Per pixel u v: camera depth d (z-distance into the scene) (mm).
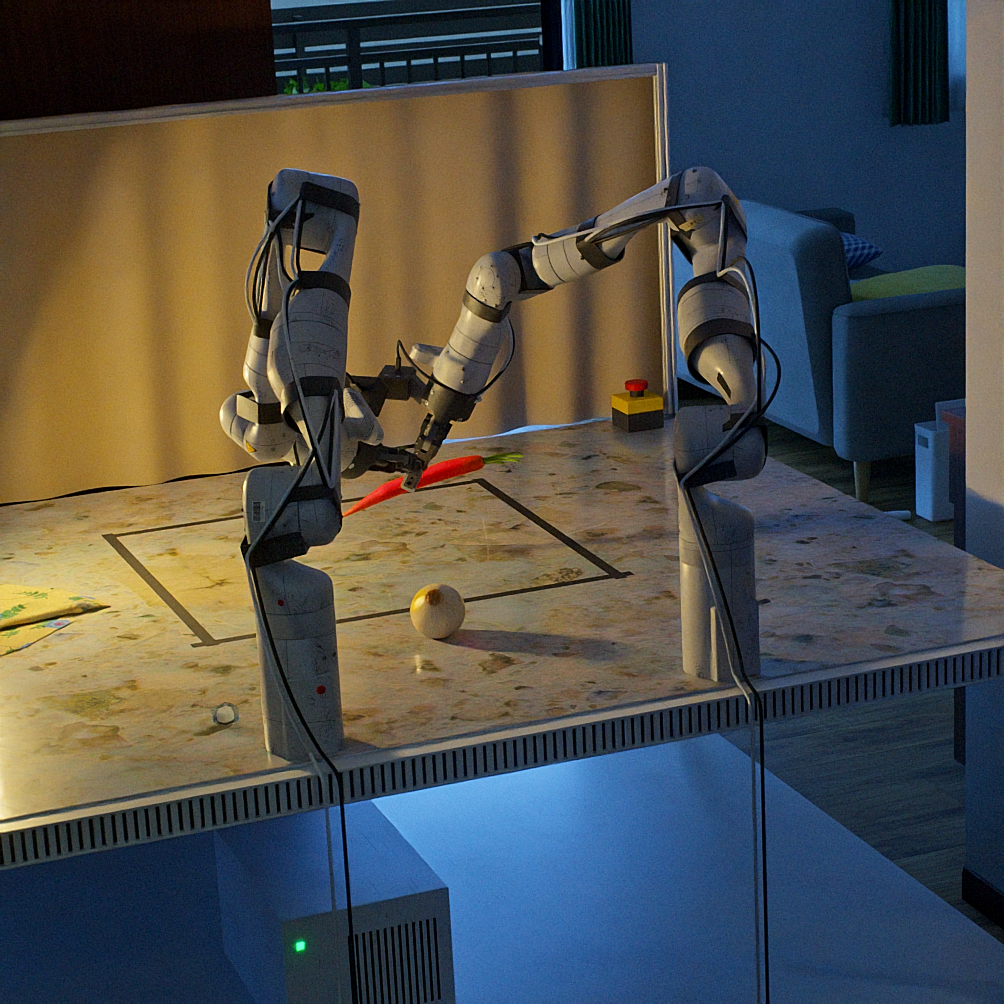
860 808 4548
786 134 7970
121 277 3935
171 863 3899
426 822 4006
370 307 4098
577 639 3171
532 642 3169
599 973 3458
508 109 4114
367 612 3322
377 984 3282
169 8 3980
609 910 3653
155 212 3937
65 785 2775
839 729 4936
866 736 4892
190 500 3919
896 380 6365
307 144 4000
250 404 3117
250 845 3453
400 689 3024
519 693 2989
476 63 12052
